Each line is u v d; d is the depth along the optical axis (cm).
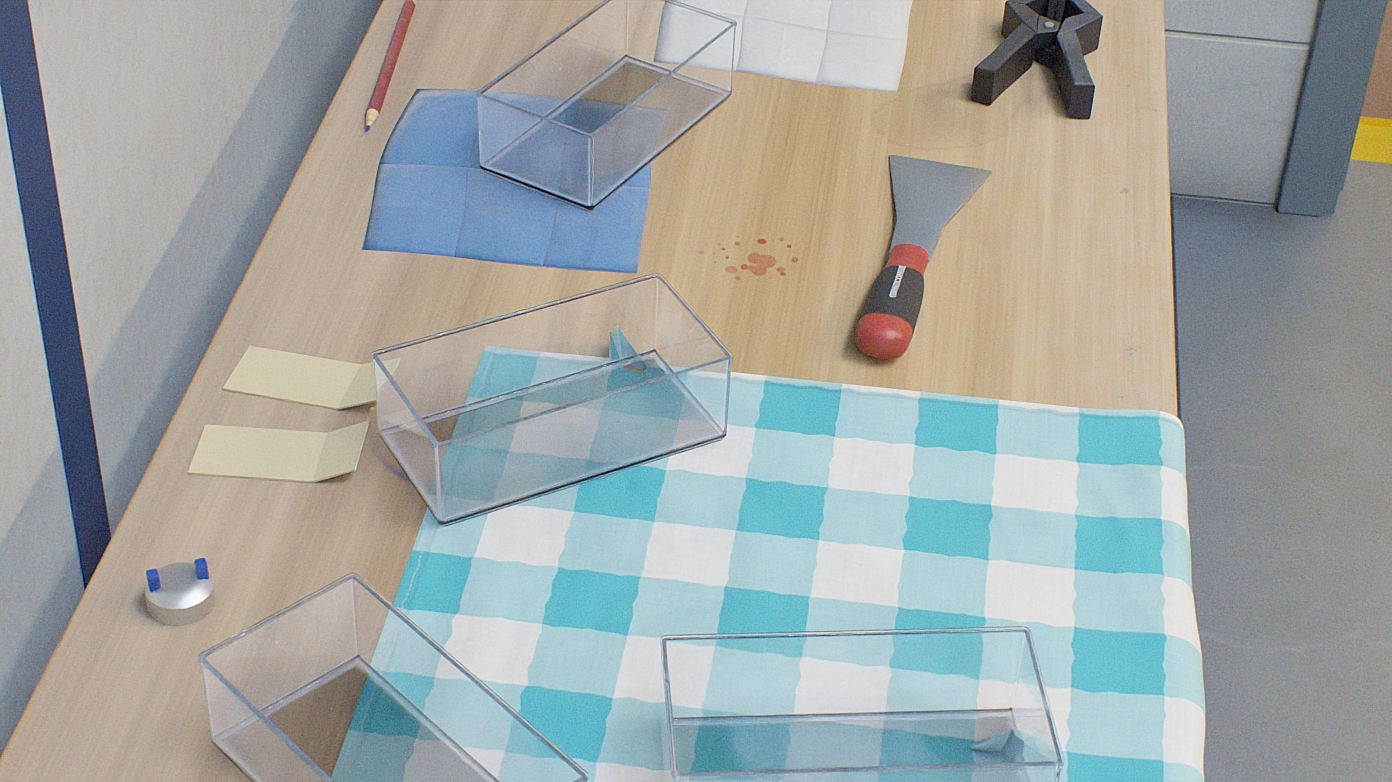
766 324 123.1
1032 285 126.7
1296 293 280.3
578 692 101.5
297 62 159.0
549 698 101.2
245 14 146.1
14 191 112.5
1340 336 273.8
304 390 117.2
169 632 103.8
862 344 120.0
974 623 105.7
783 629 105.0
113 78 124.2
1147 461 114.7
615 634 104.4
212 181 143.2
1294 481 252.9
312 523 109.7
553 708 100.7
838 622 105.5
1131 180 135.2
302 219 129.3
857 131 138.4
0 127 110.0
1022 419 117.4
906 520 111.1
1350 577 241.2
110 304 127.5
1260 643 233.1
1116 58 146.1
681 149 136.2
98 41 121.4
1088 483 113.7
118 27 124.1
